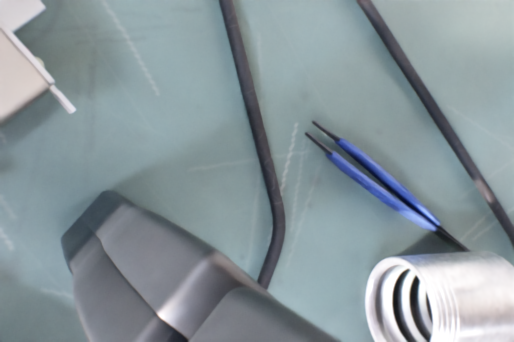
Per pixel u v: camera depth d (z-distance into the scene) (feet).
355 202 0.835
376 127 0.843
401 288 0.872
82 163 0.651
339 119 0.812
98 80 0.653
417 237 0.896
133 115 0.674
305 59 0.779
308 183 0.795
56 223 0.642
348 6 0.806
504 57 0.959
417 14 0.865
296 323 0.189
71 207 0.649
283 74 0.764
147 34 0.675
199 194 0.720
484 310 0.746
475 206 0.951
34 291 0.636
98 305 0.323
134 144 0.677
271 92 0.758
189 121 0.707
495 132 0.961
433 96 0.891
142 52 0.674
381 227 0.861
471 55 0.923
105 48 0.654
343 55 0.807
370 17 0.806
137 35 0.670
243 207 0.750
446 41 0.896
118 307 0.305
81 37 0.641
